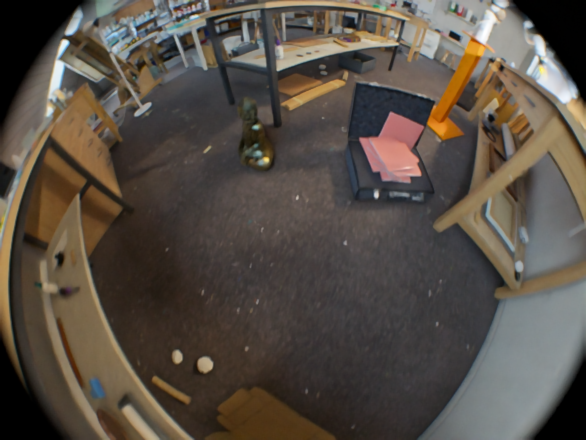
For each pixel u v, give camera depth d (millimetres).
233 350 684
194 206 931
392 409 550
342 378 635
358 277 793
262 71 778
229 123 1171
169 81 1693
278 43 701
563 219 309
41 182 305
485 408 279
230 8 433
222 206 926
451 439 282
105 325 325
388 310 735
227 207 923
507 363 354
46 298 327
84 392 197
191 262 823
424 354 643
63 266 377
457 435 277
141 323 700
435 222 856
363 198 916
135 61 1050
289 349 689
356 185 872
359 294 767
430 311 718
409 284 772
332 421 551
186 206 932
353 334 706
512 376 272
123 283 771
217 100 1316
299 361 670
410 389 582
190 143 1117
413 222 882
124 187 1015
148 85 1451
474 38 380
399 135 882
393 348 671
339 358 670
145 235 875
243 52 1759
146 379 583
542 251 460
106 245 853
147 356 636
